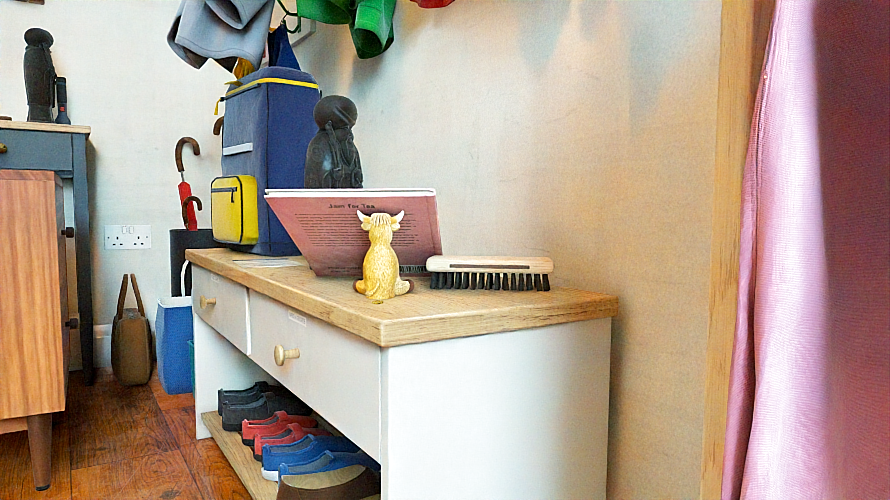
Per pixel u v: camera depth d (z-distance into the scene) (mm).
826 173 289
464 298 683
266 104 1196
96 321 2079
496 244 952
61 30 1963
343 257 817
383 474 582
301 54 1673
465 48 1004
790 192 250
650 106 695
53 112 1968
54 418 1523
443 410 601
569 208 812
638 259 718
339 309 629
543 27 842
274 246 1216
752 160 262
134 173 2108
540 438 676
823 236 285
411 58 1157
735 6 374
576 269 806
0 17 1876
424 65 1118
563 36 810
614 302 711
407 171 1188
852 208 303
